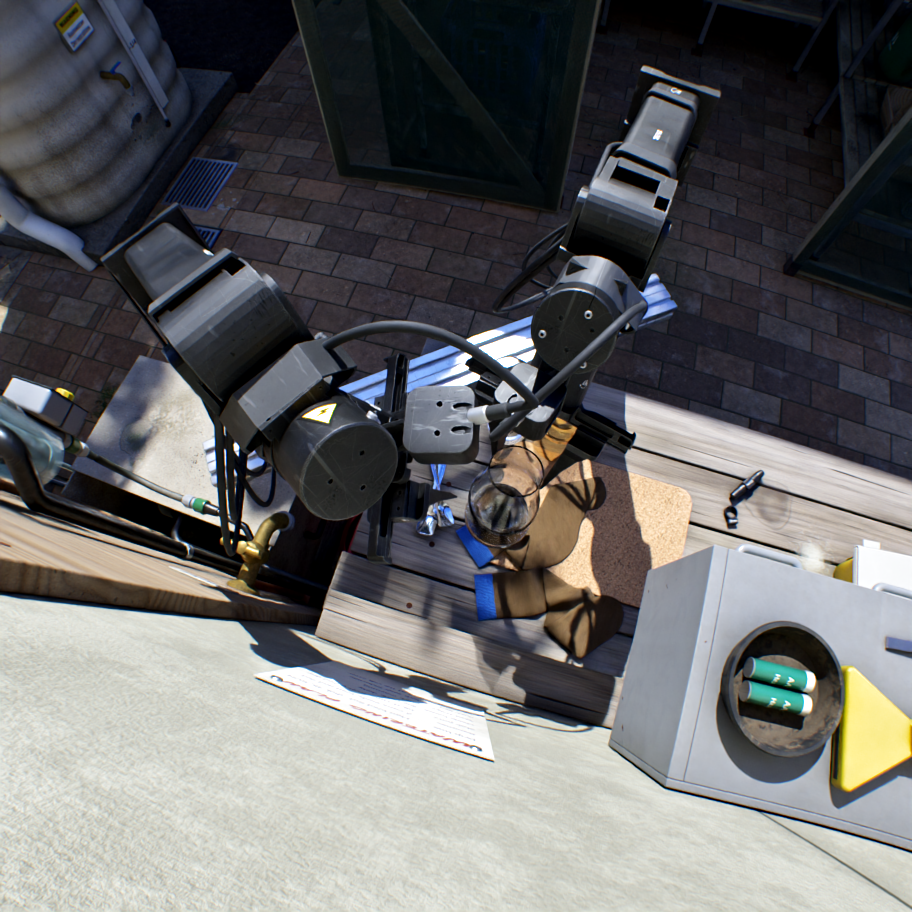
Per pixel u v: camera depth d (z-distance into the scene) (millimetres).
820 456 870
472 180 1975
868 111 1884
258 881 97
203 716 191
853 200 1548
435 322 1891
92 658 204
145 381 1297
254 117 2300
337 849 123
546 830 185
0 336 1929
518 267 1970
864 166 1461
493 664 652
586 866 157
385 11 1404
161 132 2041
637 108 513
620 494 849
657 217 365
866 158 1788
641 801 272
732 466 868
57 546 374
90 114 1693
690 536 830
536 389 407
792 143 2217
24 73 1465
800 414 1757
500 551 814
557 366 384
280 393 291
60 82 1552
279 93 2355
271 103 2332
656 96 462
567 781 280
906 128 1295
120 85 1766
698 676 344
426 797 187
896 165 1495
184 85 2124
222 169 2179
